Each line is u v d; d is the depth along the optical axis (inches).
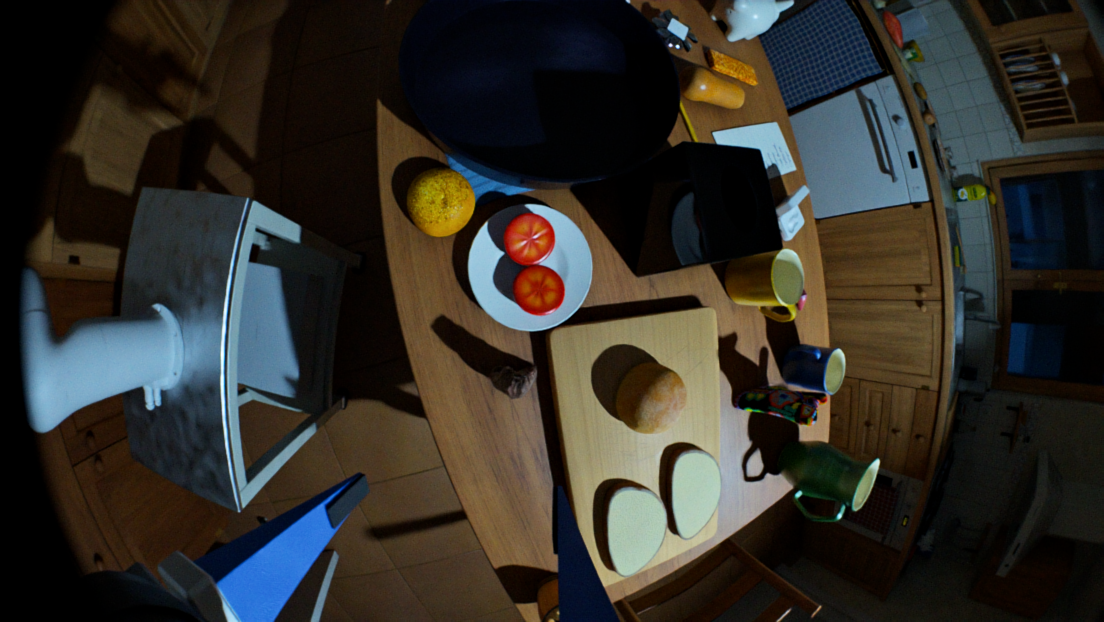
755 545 68.98
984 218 37.96
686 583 27.78
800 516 77.23
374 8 29.93
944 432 40.62
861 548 56.58
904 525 47.05
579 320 15.71
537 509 15.10
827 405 25.59
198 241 8.58
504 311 13.66
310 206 31.12
